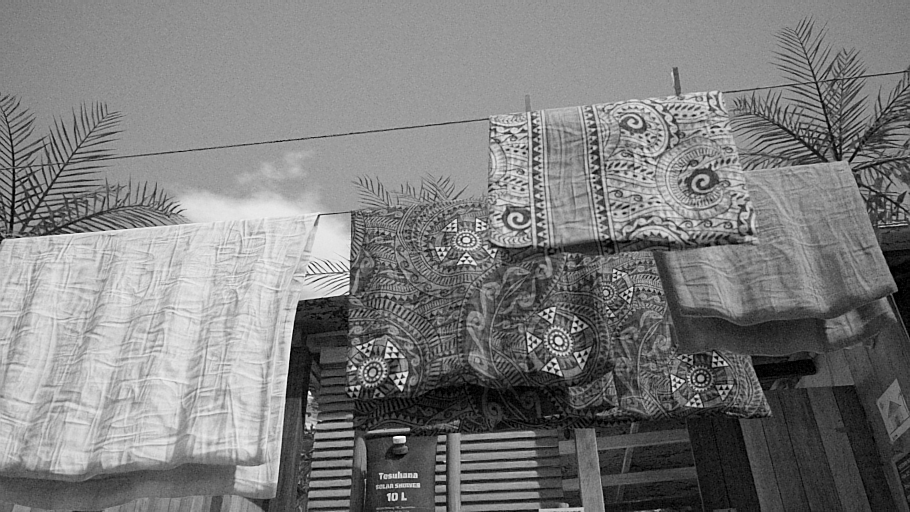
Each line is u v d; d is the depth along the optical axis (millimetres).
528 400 1345
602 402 1323
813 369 4261
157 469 1330
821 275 1338
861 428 3631
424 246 1520
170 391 1414
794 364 4296
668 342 1597
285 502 3155
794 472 3565
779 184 1474
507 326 1372
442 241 1518
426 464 2861
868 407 3623
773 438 3671
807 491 3508
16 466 1375
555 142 1283
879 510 3413
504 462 3165
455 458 2956
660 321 1618
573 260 1448
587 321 1356
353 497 2932
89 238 1686
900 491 3308
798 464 3583
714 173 1201
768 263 1357
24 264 1664
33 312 1543
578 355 1333
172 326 1473
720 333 1337
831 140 14589
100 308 1520
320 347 3592
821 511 3449
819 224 1394
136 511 4193
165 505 4512
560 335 1345
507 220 1192
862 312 1340
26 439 1408
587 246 1188
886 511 3406
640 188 1199
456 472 2925
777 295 1315
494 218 1194
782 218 1406
